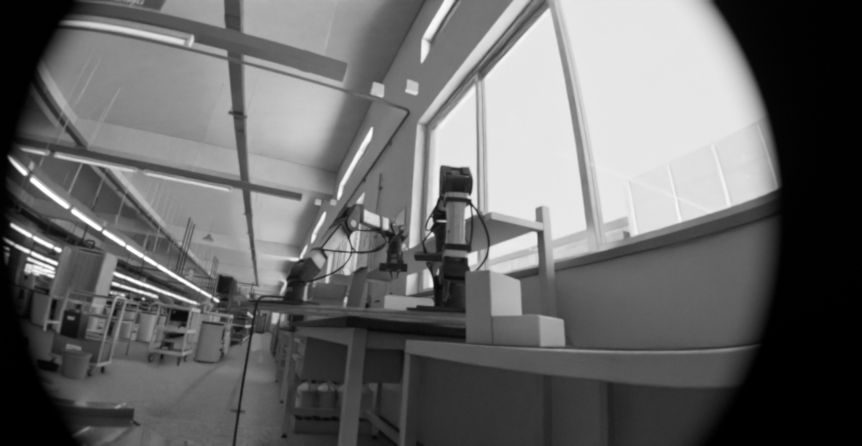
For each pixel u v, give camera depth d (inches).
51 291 204.33
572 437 40.28
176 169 182.54
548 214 50.05
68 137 241.04
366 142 219.38
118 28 72.61
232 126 255.74
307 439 86.87
